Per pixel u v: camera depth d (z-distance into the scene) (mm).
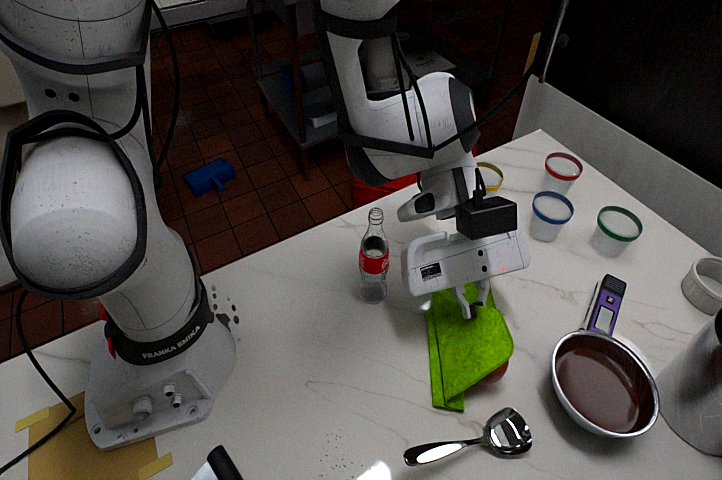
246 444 575
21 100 1452
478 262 607
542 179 935
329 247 807
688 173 911
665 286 743
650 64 908
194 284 536
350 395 618
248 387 627
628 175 1033
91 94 378
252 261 785
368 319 702
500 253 614
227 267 776
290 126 2300
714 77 815
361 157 536
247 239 2075
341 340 677
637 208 873
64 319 1781
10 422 595
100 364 562
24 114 1547
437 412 602
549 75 1140
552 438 578
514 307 716
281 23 3785
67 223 314
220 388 623
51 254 315
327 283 751
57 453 568
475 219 507
